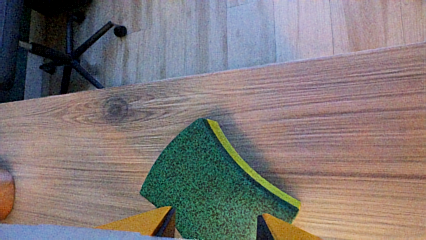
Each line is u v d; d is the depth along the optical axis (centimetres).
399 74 13.9
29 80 146.6
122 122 22.4
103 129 23.3
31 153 27.7
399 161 13.5
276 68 17.0
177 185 16.1
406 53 13.9
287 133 16.2
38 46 109.3
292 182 15.7
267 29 94.8
